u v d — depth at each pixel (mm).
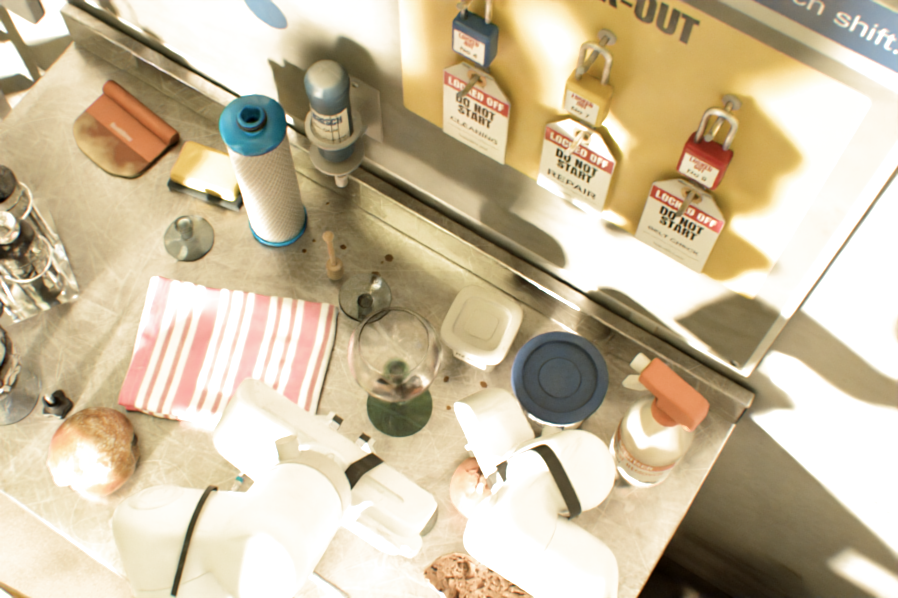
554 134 1104
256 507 871
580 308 1405
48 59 1824
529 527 1069
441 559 1345
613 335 1408
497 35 1018
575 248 1297
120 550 887
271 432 999
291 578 860
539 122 1123
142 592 885
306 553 865
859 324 1124
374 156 1398
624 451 1316
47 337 1465
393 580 1354
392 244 1513
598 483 1097
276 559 856
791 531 1672
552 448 1097
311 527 885
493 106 1125
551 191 1197
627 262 1255
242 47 1358
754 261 1107
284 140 1323
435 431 1420
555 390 1342
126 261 1504
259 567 860
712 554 1964
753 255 1100
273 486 907
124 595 2213
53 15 1659
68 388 1440
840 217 975
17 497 1389
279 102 1425
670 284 1240
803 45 833
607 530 1375
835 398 1273
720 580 2059
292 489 906
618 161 1100
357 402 1434
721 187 1038
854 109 857
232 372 1436
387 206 1477
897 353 1128
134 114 1566
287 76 1354
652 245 1170
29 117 1584
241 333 1454
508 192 1279
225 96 1514
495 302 1401
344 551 1366
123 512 888
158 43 1530
